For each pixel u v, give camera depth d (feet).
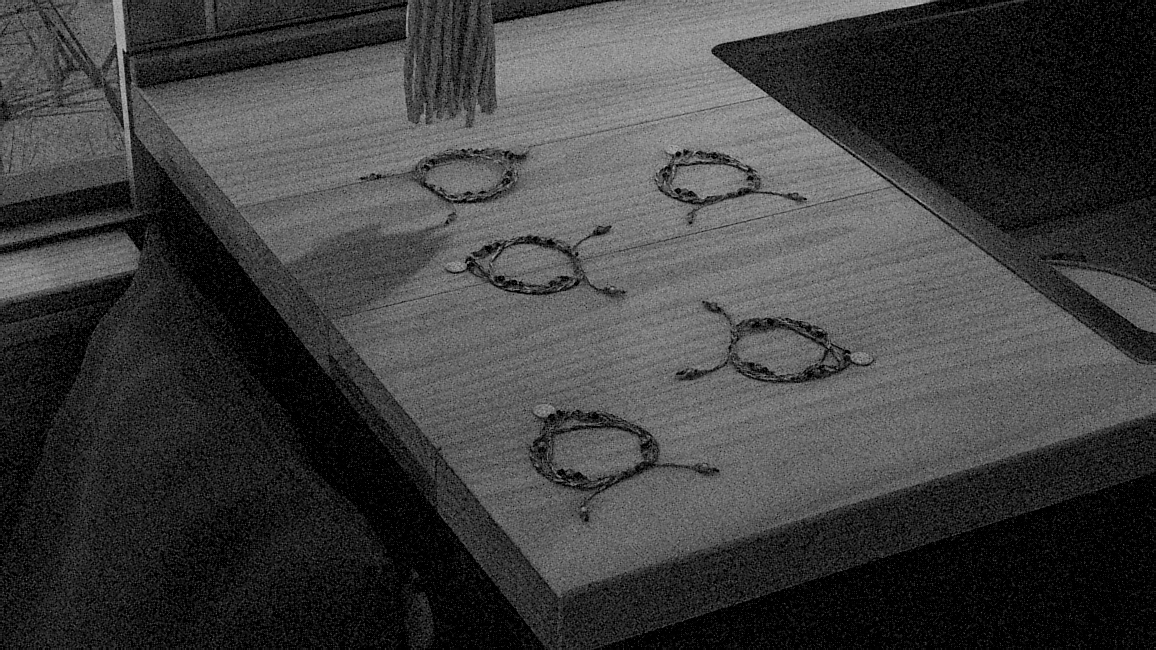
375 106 4.976
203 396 4.446
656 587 3.580
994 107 5.679
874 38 5.397
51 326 4.935
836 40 5.346
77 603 4.376
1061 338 4.182
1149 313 5.158
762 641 3.856
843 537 3.730
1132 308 5.194
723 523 3.662
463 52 4.343
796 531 3.671
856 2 5.533
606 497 3.718
